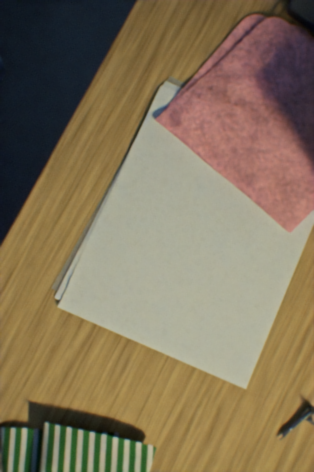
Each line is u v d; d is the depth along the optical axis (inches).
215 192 42.49
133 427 40.17
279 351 40.91
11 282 41.70
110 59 44.21
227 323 41.07
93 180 42.80
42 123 81.13
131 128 43.39
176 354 40.76
